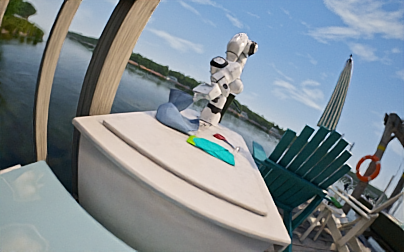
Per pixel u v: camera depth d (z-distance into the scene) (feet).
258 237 0.657
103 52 0.954
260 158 3.010
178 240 0.792
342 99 4.168
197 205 0.720
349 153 1.879
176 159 1.032
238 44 2.403
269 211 0.936
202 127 2.526
